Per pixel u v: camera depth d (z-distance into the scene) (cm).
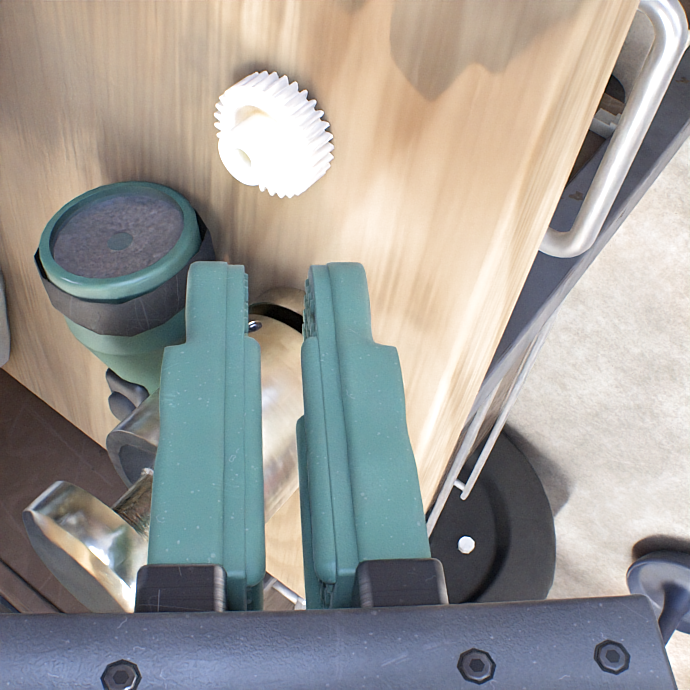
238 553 12.9
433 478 34.9
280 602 81.2
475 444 144.9
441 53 18.7
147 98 25.8
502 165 19.7
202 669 10.6
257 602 14.9
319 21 20.1
